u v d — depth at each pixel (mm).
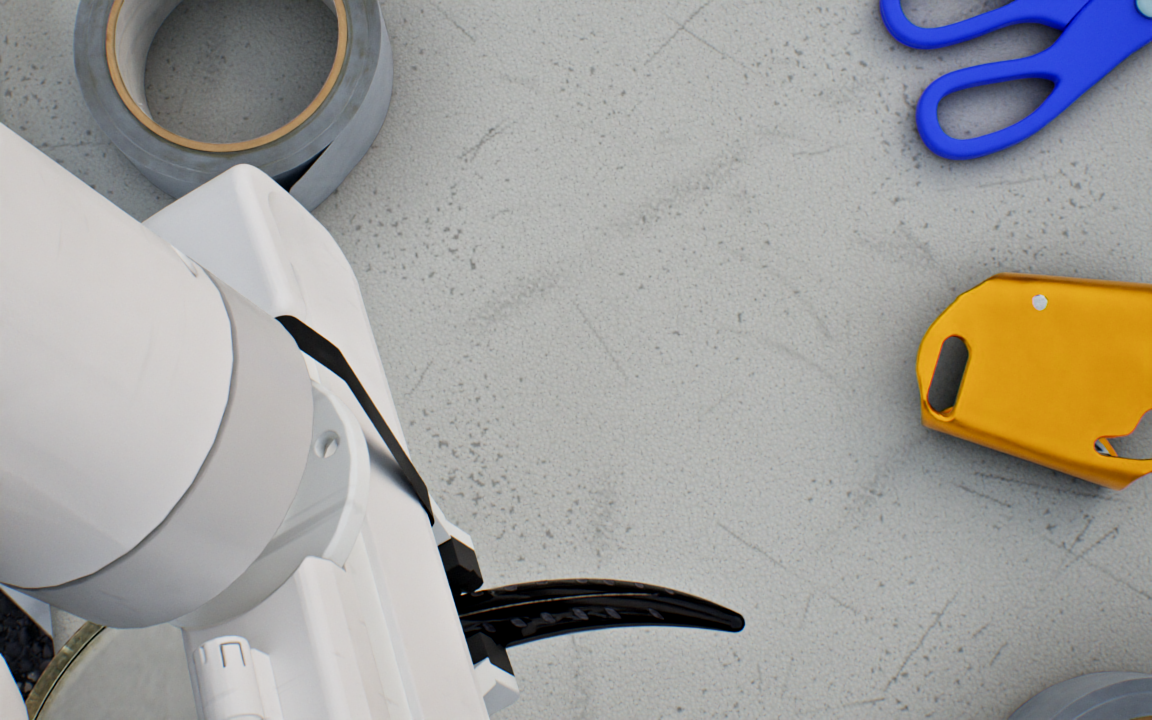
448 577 478
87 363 306
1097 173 648
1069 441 602
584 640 615
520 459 630
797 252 644
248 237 423
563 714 610
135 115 615
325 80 663
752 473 627
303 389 364
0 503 308
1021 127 642
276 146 611
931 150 648
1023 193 647
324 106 614
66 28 671
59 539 322
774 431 630
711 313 640
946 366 633
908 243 644
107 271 314
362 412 443
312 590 367
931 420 610
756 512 624
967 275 641
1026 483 624
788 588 618
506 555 622
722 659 613
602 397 634
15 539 318
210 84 664
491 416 634
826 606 616
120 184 656
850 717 607
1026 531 620
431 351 639
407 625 398
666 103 658
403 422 634
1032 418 604
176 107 663
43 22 671
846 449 628
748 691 610
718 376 635
